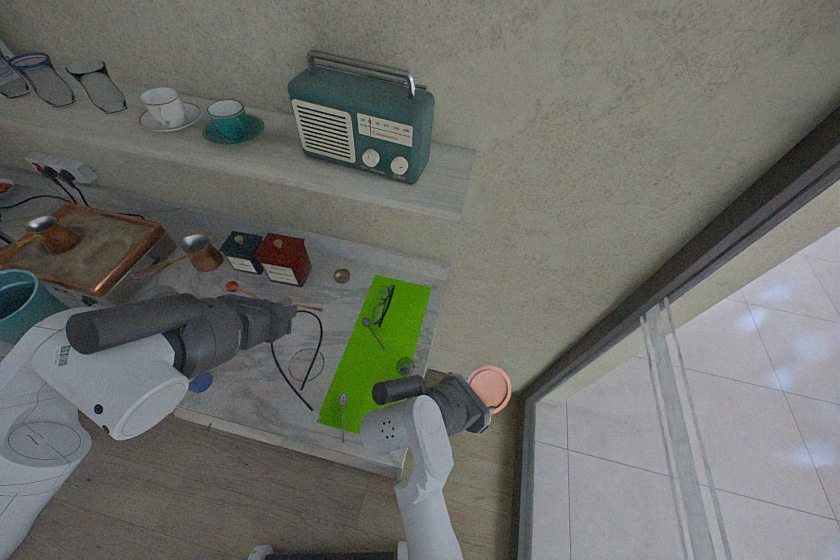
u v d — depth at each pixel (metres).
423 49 0.550
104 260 0.889
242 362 0.839
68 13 0.644
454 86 0.585
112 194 1.075
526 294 1.017
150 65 0.692
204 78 0.687
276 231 1.026
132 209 1.119
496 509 1.432
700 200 0.647
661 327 0.992
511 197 0.745
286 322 0.472
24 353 0.272
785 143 0.536
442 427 0.484
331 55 0.493
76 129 0.631
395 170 0.552
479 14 0.495
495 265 0.943
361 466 1.385
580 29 0.482
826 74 0.459
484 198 0.764
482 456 1.550
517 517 1.344
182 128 0.646
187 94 0.728
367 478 1.471
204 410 0.768
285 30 0.576
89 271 0.851
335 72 0.540
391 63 0.579
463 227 0.853
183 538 1.316
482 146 0.663
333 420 0.771
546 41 0.503
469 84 0.576
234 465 1.471
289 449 1.520
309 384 0.817
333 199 0.883
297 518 1.374
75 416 0.325
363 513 1.397
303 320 0.918
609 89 0.533
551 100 0.566
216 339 0.370
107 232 0.929
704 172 0.602
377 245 0.996
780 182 0.544
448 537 0.435
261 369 0.831
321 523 1.369
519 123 0.610
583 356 1.120
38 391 0.298
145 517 1.347
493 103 0.592
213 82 0.689
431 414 0.478
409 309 0.957
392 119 0.498
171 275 0.979
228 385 0.804
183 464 1.462
